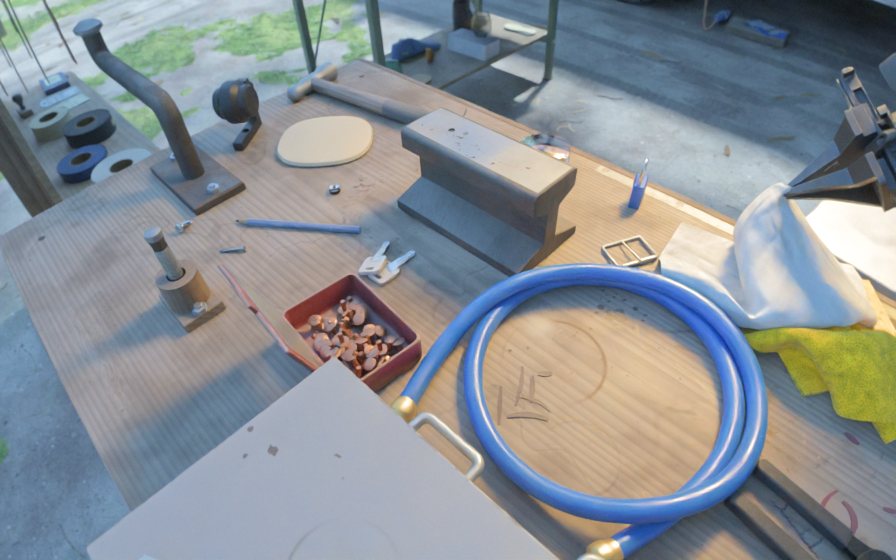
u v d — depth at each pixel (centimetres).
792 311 41.5
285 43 303.3
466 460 39.7
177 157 62.2
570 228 55.0
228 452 26.1
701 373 44.0
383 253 54.8
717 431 40.3
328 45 297.2
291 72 274.9
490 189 49.6
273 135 73.1
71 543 113.1
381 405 27.7
